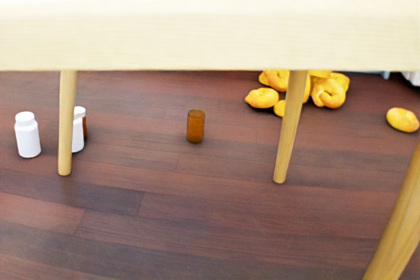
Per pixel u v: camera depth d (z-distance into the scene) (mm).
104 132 1126
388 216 780
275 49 283
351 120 1165
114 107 1257
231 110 1235
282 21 274
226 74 1482
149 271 692
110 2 290
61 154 921
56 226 795
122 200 871
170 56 297
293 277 662
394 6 260
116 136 1107
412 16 257
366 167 947
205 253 728
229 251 730
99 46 301
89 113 1223
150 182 927
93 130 1135
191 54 294
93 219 816
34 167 976
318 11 268
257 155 1017
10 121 1178
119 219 817
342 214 801
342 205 827
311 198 856
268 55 286
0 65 318
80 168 976
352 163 966
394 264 356
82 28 296
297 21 273
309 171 947
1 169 965
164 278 677
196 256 722
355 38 271
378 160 971
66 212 834
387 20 261
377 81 1425
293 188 892
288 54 283
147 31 291
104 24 293
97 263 709
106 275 683
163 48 295
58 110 1240
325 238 742
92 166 984
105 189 905
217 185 913
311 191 878
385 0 264
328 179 914
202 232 779
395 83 1408
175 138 1097
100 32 296
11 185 910
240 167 973
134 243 756
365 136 1080
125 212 836
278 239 751
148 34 292
